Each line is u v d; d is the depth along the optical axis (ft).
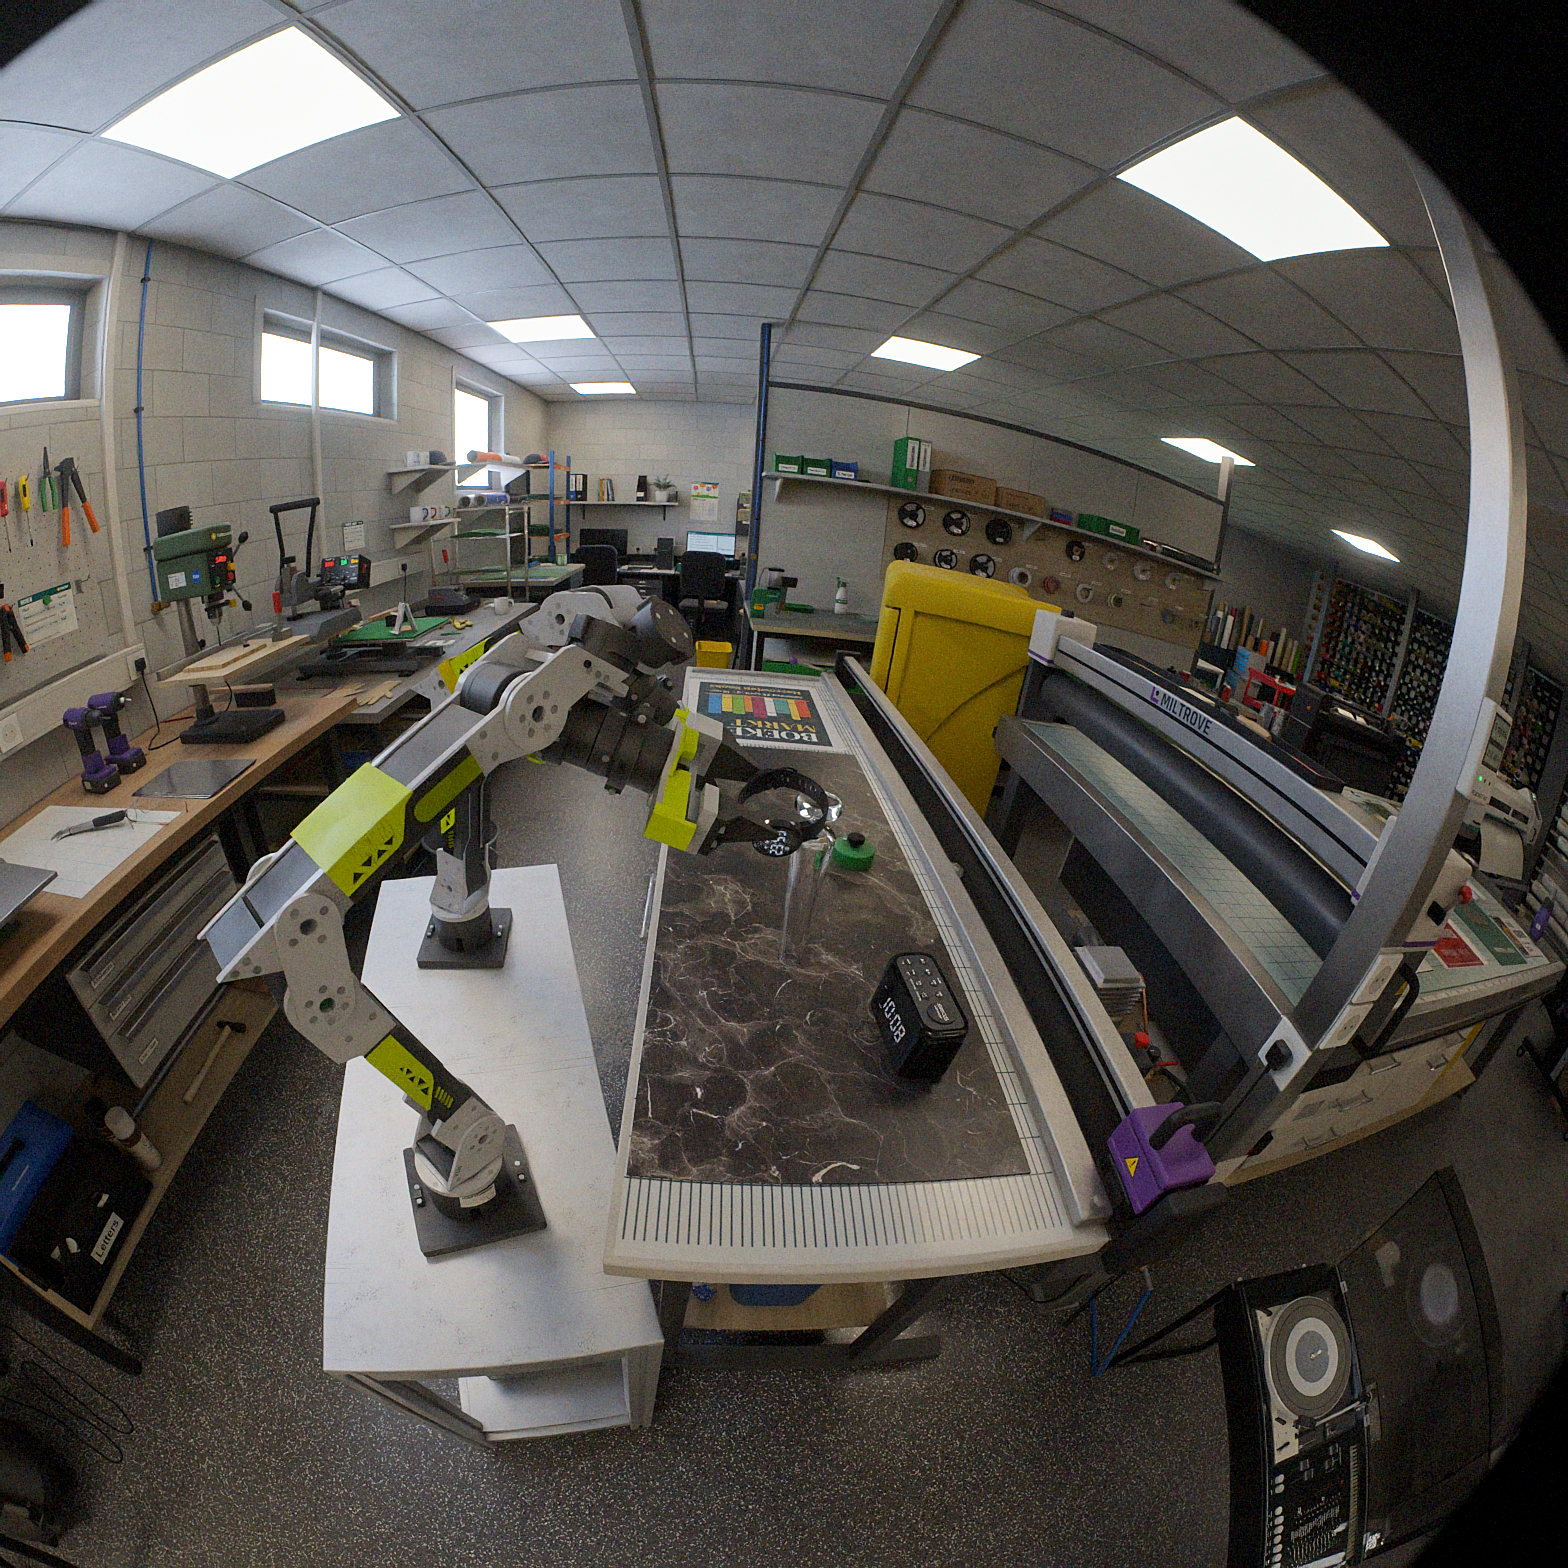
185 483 5.096
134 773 4.449
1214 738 3.368
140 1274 3.227
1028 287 5.159
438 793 1.268
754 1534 2.340
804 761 4.791
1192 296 3.460
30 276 1.732
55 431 3.030
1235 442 7.766
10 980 2.188
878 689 5.772
